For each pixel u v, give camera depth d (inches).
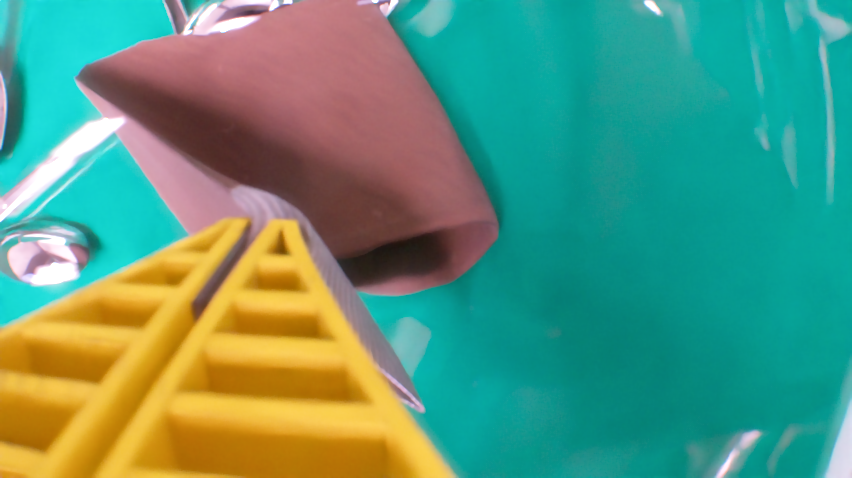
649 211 4.81
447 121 6.53
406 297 7.25
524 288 6.26
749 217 3.84
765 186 3.72
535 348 5.93
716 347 3.94
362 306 5.06
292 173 6.50
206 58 6.49
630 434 4.47
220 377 2.56
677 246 4.48
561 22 5.81
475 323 6.69
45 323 2.59
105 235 7.13
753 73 3.79
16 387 2.14
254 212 3.74
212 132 6.87
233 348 2.51
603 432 4.74
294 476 2.23
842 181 3.16
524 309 6.20
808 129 3.39
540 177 6.24
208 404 2.16
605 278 5.23
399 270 6.85
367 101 6.38
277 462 2.20
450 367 6.78
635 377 4.61
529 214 6.34
